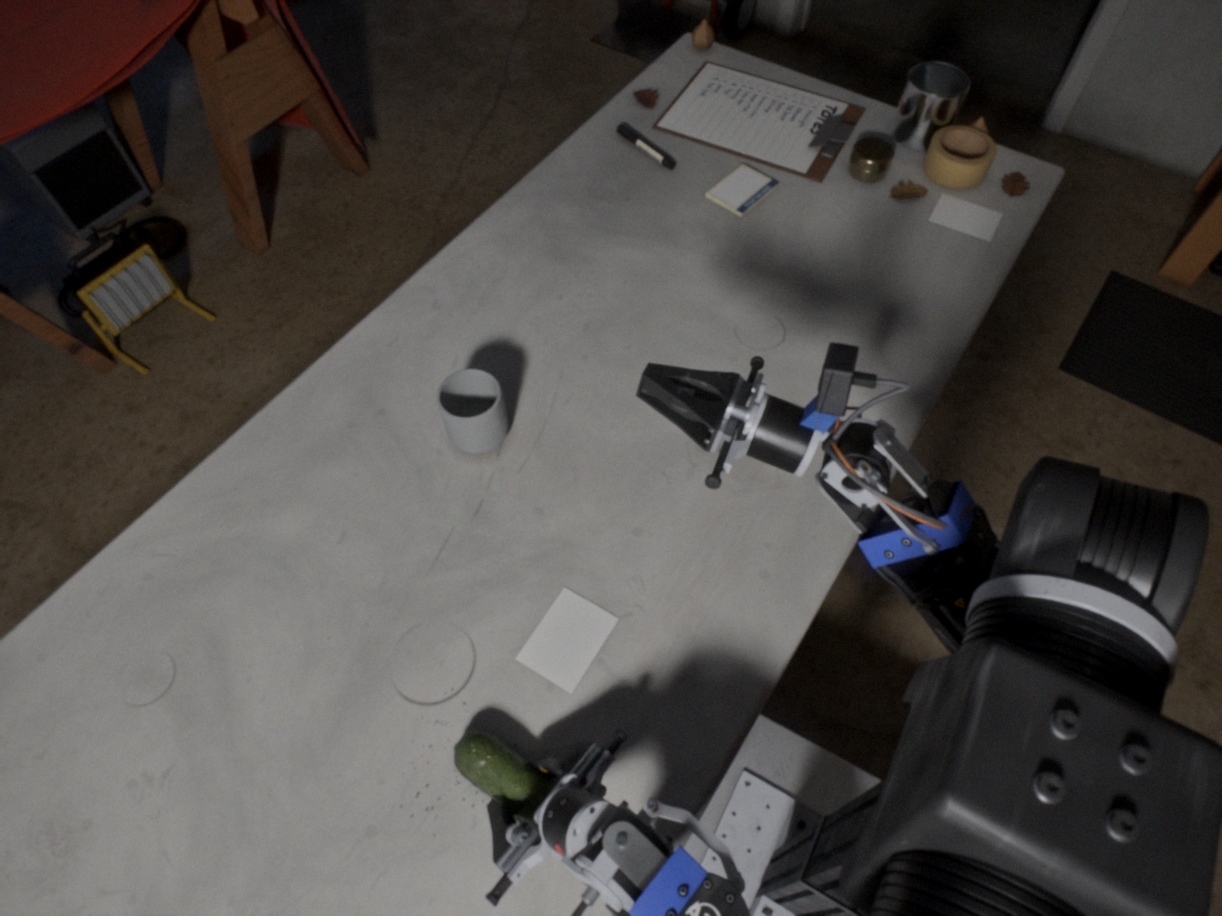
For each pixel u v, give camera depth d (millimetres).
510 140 2540
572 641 880
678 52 1509
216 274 2217
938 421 1940
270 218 2342
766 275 1188
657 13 2822
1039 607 409
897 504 598
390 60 2785
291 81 2061
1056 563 420
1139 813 329
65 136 2092
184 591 915
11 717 838
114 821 783
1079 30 2880
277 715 838
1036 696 355
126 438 1918
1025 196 1283
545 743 822
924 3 2982
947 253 1212
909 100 1295
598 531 956
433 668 865
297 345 2076
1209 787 335
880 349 1109
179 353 2062
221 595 912
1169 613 407
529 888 750
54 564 1737
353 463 1009
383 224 2327
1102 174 2443
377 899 746
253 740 824
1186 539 409
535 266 1199
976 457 1883
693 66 1483
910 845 364
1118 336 2083
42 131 2044
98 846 771
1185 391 1985
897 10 2955
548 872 758
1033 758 341
